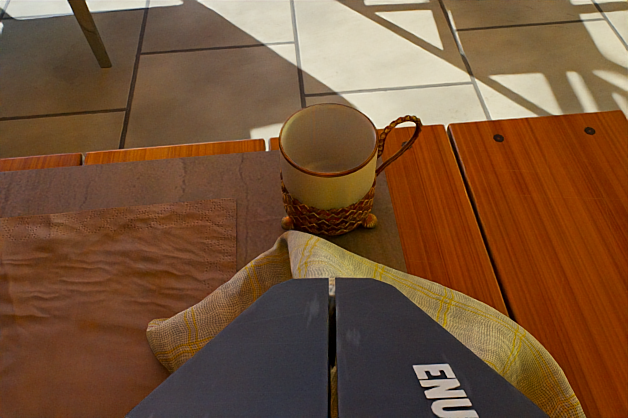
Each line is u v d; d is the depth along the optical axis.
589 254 0.306
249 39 1.620
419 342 0.104
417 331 0.109
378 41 1.594
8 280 0.302
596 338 0.275
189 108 1.439
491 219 0.323
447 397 0.087
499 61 1.520
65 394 0.262
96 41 1.480
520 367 0.252
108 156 0.364
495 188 0.337
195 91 1.481
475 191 0.336
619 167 0.345
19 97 1.488
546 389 0.253
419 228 0.320
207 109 1.434
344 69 1.519
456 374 0.093
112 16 1.717
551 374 0.255
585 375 0.264
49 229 0.322
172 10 1.728
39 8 1.759
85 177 0.349
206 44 1.611
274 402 0.086
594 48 1.542
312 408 0.084
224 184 0.342
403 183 0.342
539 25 1.618
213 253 0.309
